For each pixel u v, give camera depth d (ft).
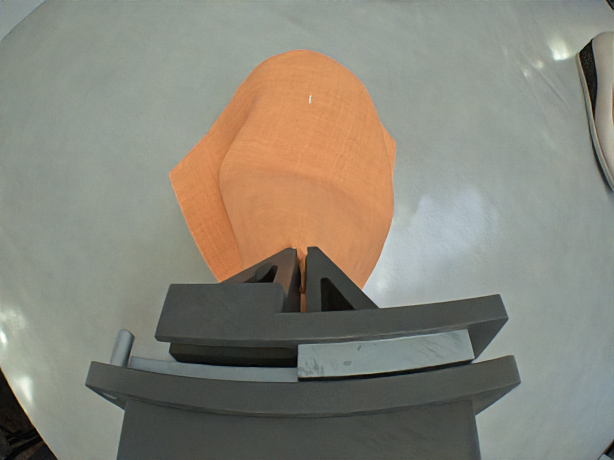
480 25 0.959
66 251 0.842
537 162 0.957
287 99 0.645
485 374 0.178
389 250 0.909
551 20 1.005
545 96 0.973
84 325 0.840
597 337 0.978
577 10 1.042
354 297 0.339
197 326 0.233
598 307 0.978
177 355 0.254
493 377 0.175
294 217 0.449
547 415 0.950
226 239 0.874
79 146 0.851
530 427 0.942
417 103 0.926
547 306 0.950
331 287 0.366
